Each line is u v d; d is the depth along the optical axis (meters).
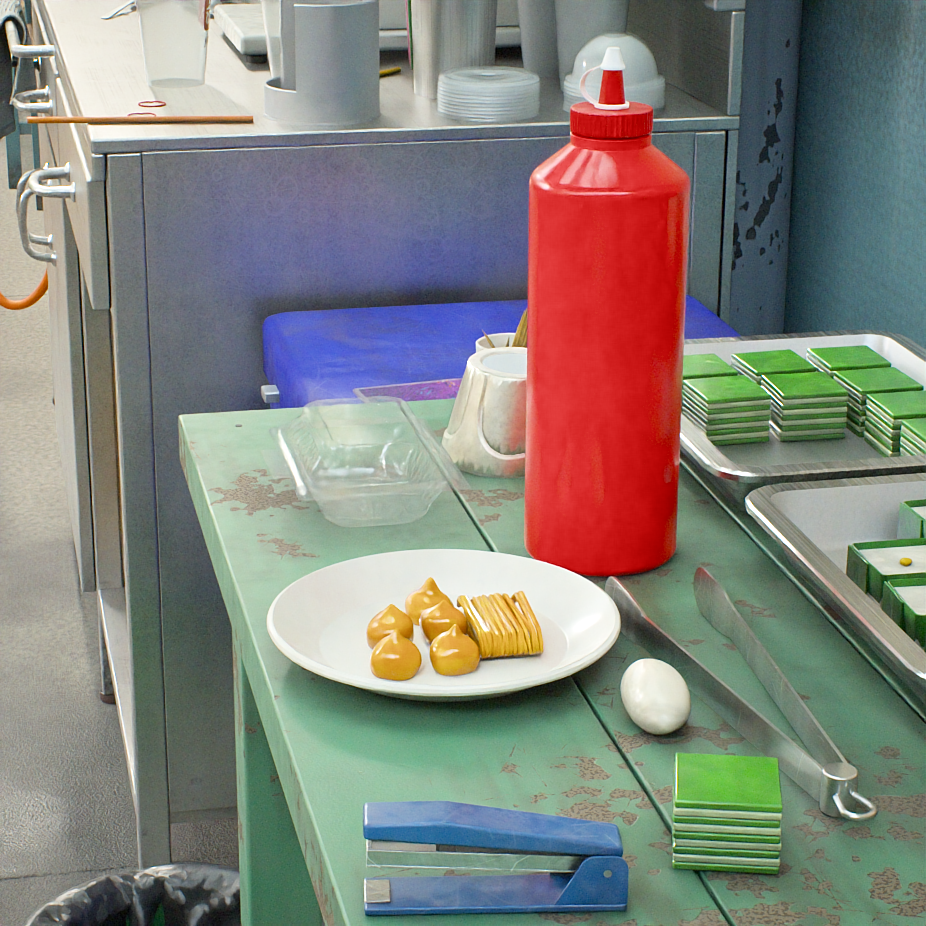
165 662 2.175
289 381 1.872
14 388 4.093
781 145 2.278
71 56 2.427
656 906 0.842
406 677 1.020
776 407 1.351
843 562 1.163
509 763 0.953
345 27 2.035
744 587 1.142
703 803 0.858
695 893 0.852
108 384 2.694
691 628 1.092
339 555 1.179
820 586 1.064
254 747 1.427
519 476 1.297
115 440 2.721
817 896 0.851
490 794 0.926
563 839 0.830
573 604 1.089
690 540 1.205
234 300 2.069
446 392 1.807
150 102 2.162
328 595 1.098
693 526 1.225
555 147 2.089
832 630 1.091
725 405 1.332
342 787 0.931
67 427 2.939
